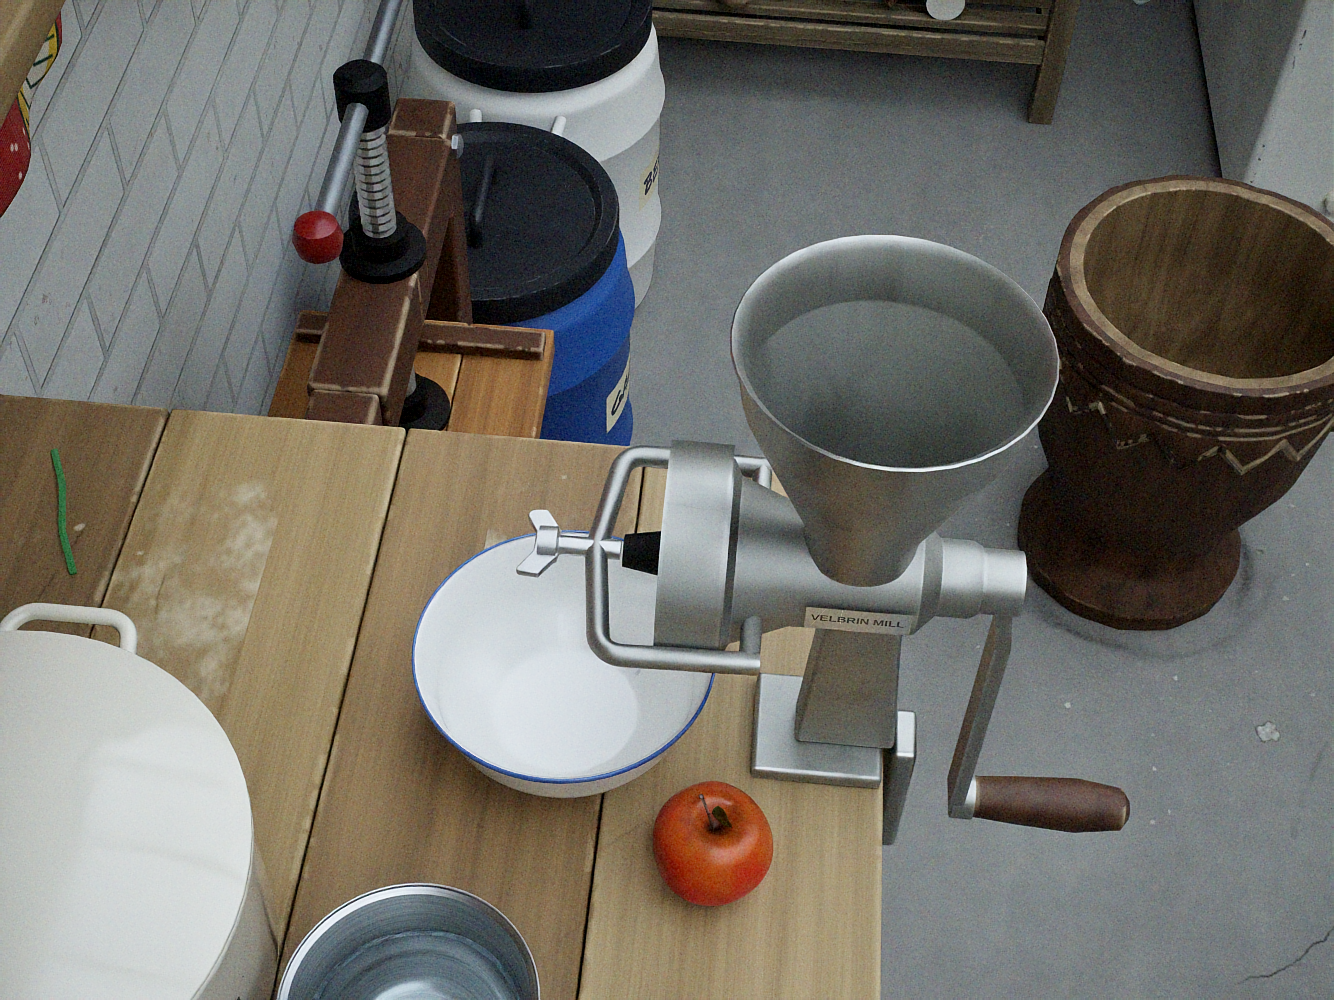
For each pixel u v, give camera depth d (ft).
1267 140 7.915
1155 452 6.040
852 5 8.849
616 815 3.118
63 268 4.349
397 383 4.395
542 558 2.842
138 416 3.674
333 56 6.866
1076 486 6.466
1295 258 6.394
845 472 2.362
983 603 2.807
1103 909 6.207
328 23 6.746
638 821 3.111
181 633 3.335
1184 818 6.444
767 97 8.999
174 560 3.443
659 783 3.161
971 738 3.133
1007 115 8.962
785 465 2.438
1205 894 6.254
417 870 3.040
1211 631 6.974
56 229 4.285
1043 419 6.493
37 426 3.649
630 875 3.045
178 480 3.569
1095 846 6.362
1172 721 6.706
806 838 3.100
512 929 2.771
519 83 6.756
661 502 3.568
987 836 6.375
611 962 2.944
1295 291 6.459
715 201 8.490
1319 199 8.142
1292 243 6.372
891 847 6.337
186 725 2.753
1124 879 6.283
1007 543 7.224
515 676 3.286
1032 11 9.524
